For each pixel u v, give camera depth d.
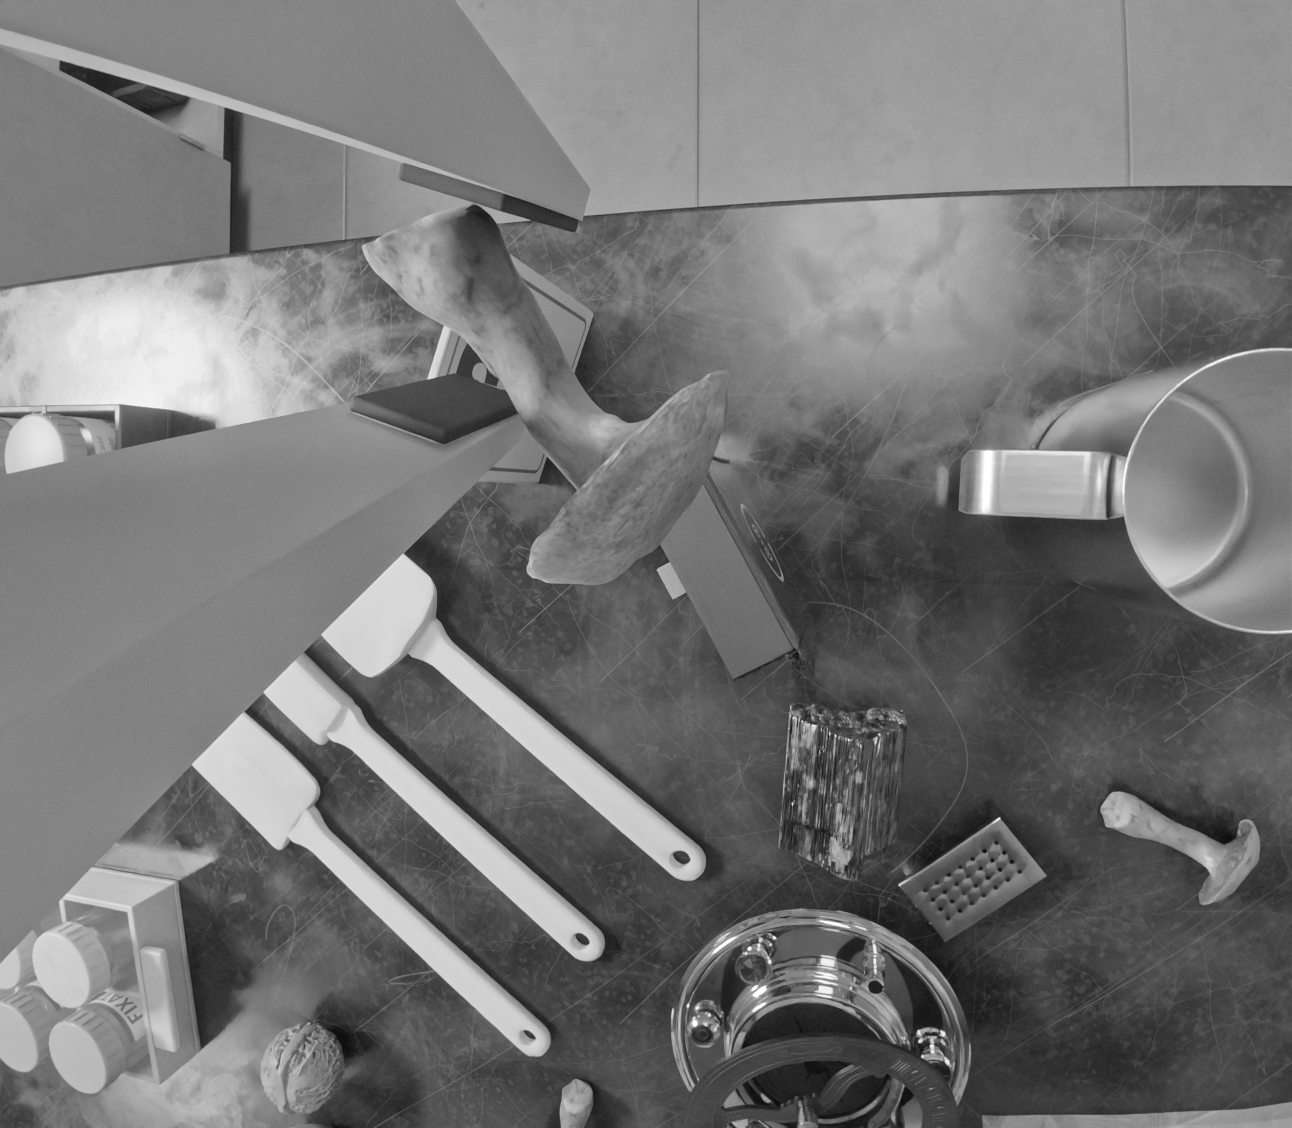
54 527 0.054
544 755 0.368
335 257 0.384
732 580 0.270
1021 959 0.333
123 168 1.070
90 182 1.019
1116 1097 0.327
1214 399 0.288
